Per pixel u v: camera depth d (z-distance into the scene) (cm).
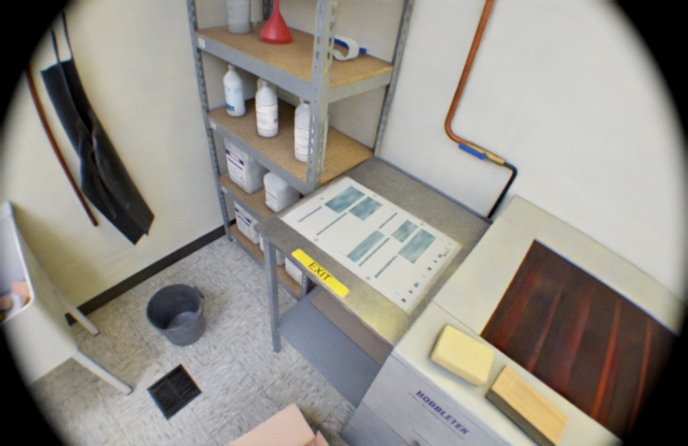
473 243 101.1
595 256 88.7
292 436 117.7
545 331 74.0
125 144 129.5
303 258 88.1
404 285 85.5
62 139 107.7
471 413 54.3
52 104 96.7
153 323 143.7
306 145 121.0
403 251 94.4
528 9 77.9
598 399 62.0
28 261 90.6
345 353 135.6
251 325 169.9
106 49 103.0
